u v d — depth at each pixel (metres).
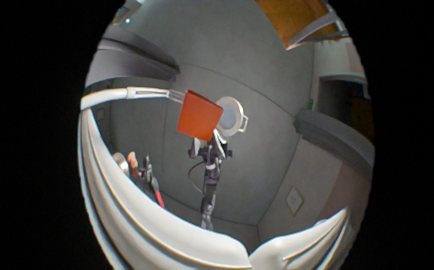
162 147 1.726
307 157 1.427
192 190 2.092
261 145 1.827
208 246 0.054
